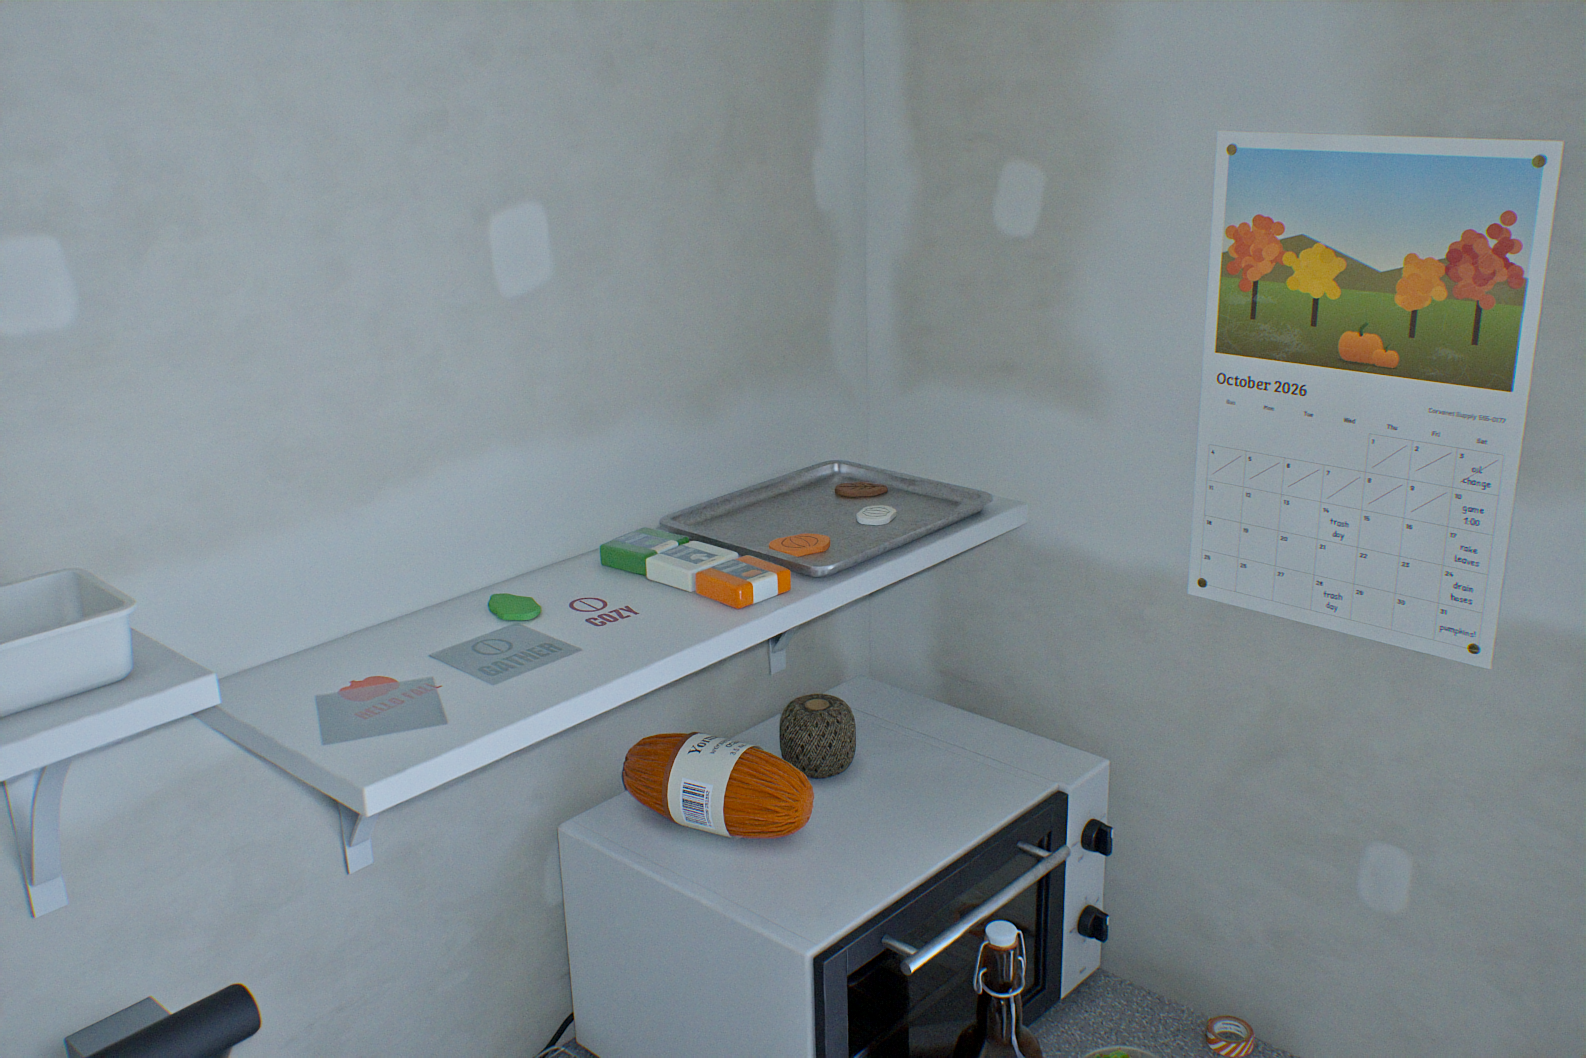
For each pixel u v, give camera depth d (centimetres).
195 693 93.8
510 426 129.3
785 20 143.8
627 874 132.8
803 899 125.9
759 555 133.8
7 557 100.3
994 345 151.5
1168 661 147.2
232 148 106.0
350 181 113.3
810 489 153.4
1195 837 150.5
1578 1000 127.9
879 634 173.1
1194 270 134.4
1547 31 110.3
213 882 116.9
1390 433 125.8
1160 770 151.3
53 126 96.9
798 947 119.4
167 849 113.4
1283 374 130.9
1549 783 124.8
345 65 111.1
